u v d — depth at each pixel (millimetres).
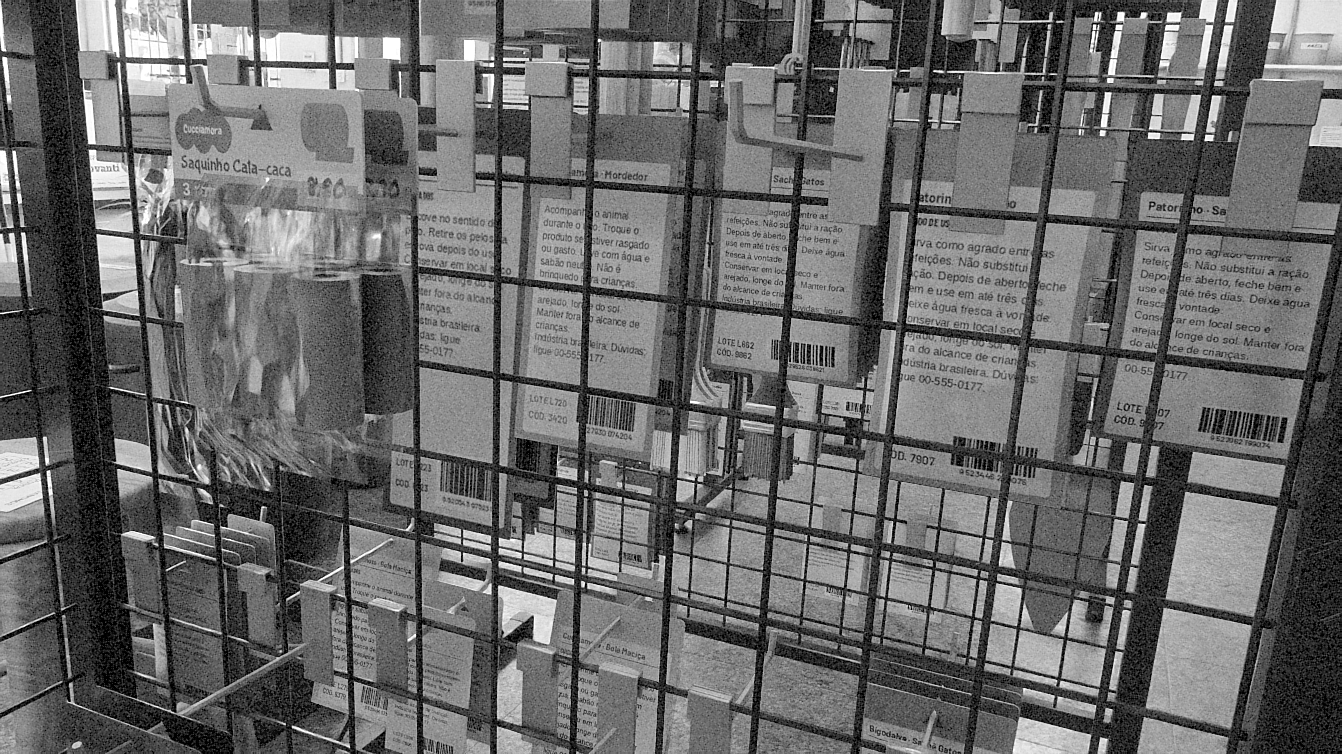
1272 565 389
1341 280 370
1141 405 459
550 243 555
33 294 629
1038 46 1953
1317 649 380
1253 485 2830
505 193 580
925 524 1165
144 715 513
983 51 1115
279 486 593
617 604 644
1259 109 361
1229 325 437
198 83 354
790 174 511
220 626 694
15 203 595
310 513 591
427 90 1124
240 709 653
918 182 413
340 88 9066
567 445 562
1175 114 1023
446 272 518
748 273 526
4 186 3084
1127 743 1113
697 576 2068
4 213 2894
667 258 529
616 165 535
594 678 645
